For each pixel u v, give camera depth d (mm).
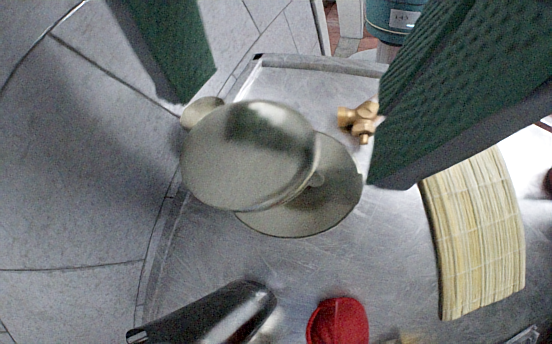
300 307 179
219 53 224
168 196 234
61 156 106
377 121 222
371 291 170
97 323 124
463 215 164
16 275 56
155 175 205
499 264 133
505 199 154
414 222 183
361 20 1151
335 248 193
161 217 228
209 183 87
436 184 179
